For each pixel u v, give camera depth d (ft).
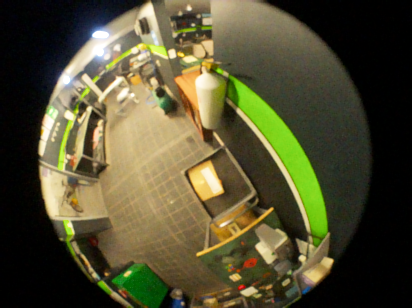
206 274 3.503
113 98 8.232
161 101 4.965
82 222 1.950
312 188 0.805
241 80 1.067
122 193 5.069
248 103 1.265
